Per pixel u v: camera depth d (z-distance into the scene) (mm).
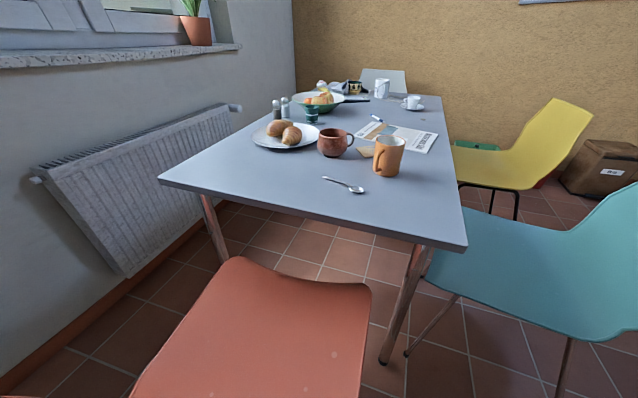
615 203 780
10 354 901
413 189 656
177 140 1208
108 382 930
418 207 592
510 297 717
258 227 1622
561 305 709
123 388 914
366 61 2192
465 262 827
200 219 1590
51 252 929
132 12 1121
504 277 786
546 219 1749
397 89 2005
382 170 694
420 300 1215
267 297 709
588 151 1924
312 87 2467
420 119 1141
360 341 596
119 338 1050
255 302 694
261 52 1863
